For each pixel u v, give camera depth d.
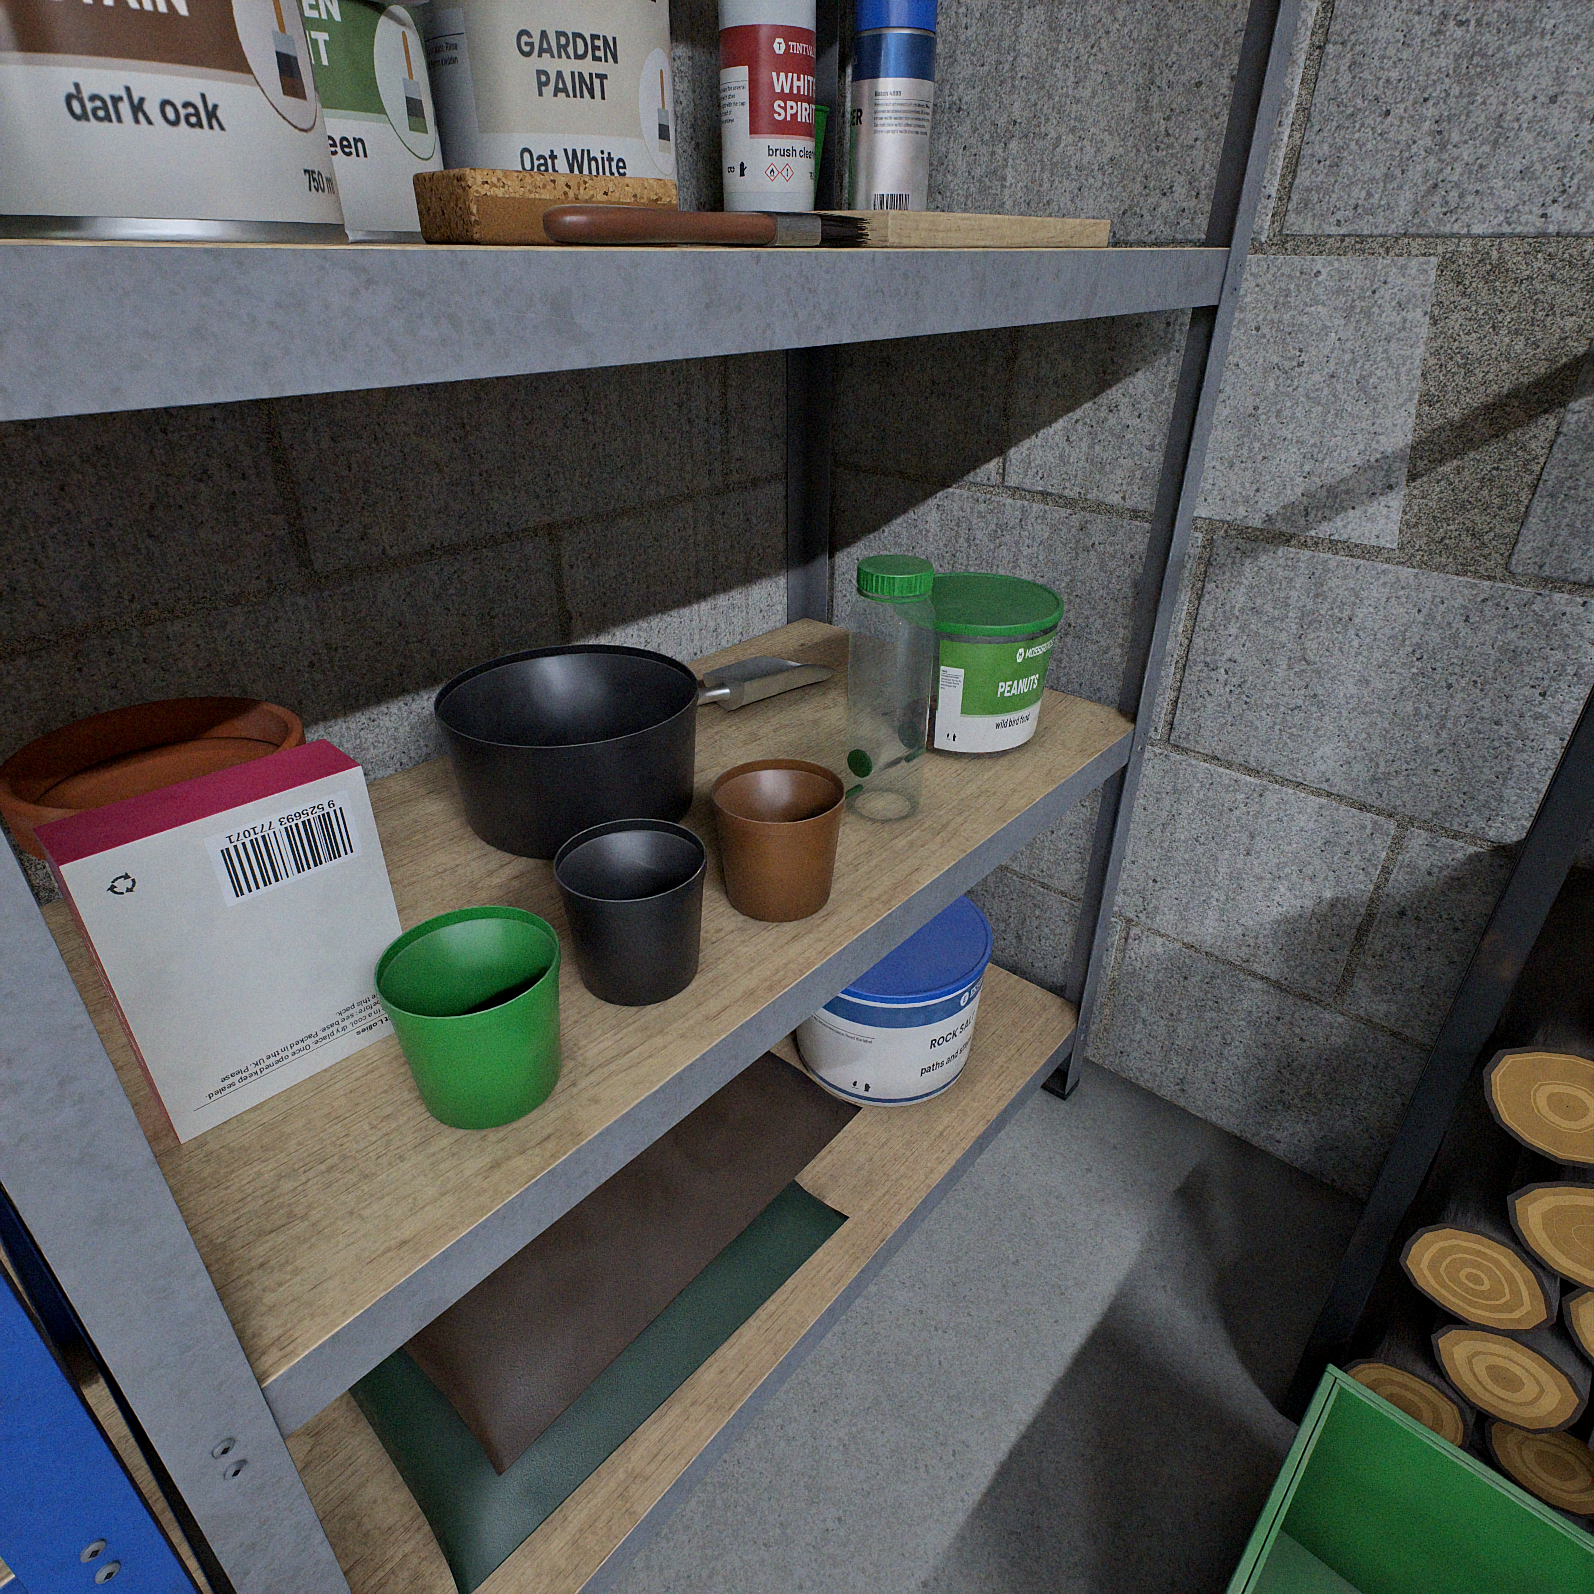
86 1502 0.347
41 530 0.610
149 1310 0.340
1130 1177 1.081
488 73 0.580
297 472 0.710
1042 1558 0.769
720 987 0.602
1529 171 0.676
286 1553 0.430
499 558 0.860
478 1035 0.465
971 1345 0.915
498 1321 0.606
